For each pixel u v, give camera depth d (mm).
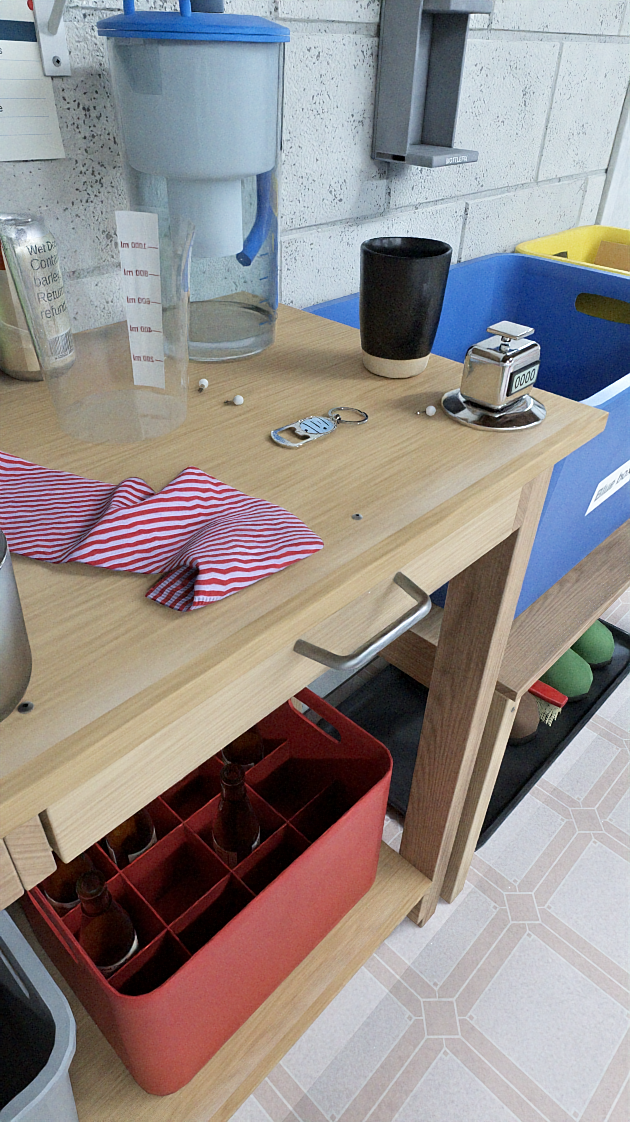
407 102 824
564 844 1212
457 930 1090
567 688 1440
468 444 529
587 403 670
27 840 337
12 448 505
